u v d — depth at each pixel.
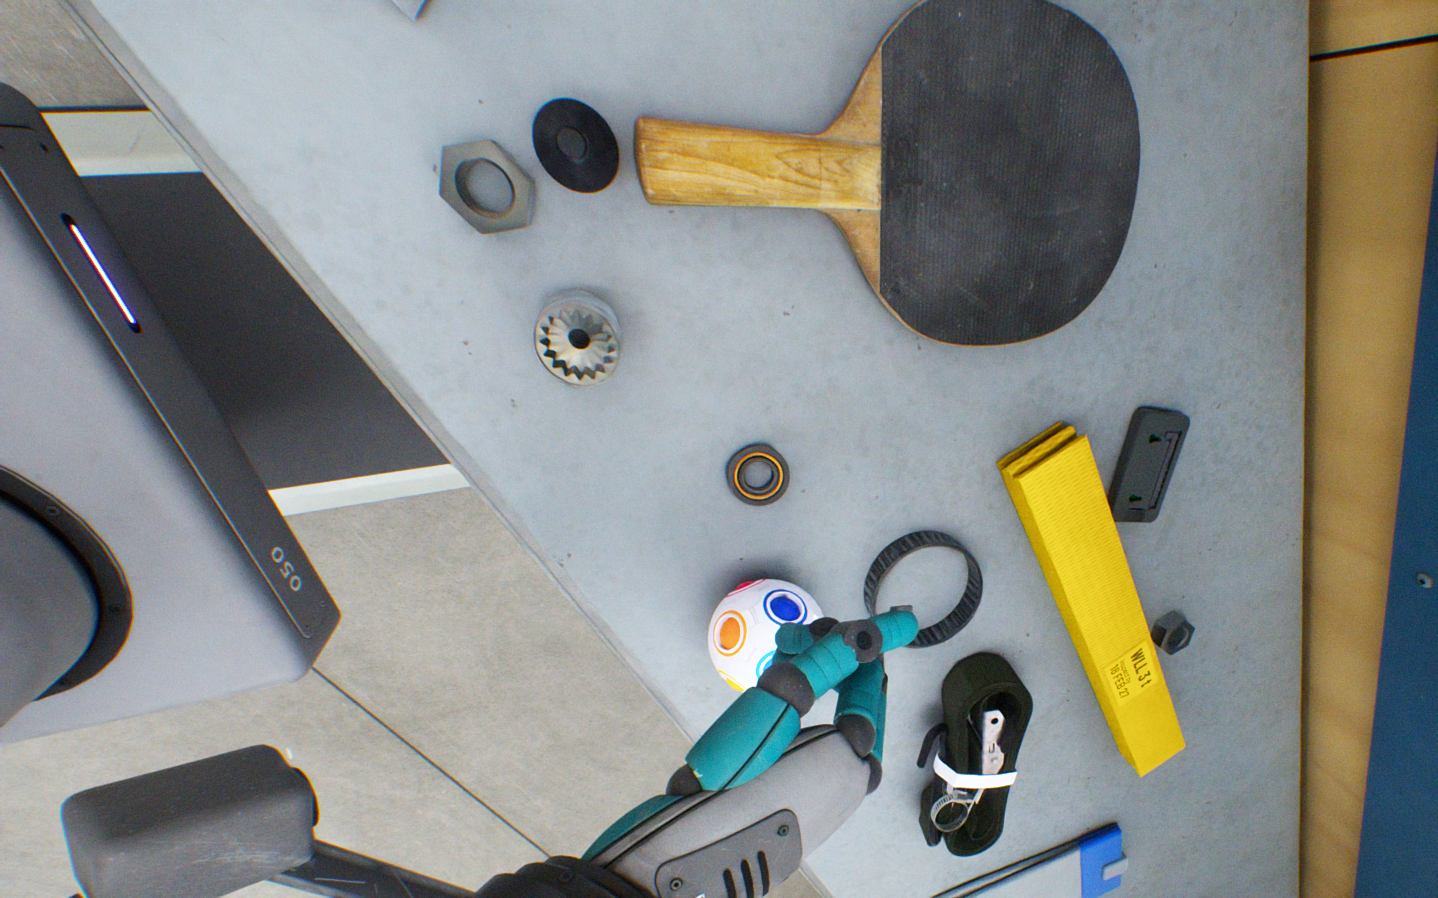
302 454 0.840
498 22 0.267
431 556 1.173
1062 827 0.680
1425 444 0.445
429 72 0.267
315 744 1.258
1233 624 0.619
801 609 0.392
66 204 0.313
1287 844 0.884
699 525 0.396
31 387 0.306
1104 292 0.415
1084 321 0.420
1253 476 0.537
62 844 1.187
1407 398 0.457
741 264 0.338
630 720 1.473
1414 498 0.473
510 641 1.295
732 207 0.325
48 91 0.788
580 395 0.341
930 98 0.321
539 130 0.262
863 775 0.217
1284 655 0.673
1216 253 0.429
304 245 0.279
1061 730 0.605
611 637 0.477
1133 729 0.588
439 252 0.295
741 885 0.191
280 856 0.119
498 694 1.338
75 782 1.147
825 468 0.406
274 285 0.756
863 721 0.218
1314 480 0.574
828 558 0.437
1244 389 0.491
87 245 0.319
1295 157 0.417
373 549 1.136
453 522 1.160
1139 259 0.413
